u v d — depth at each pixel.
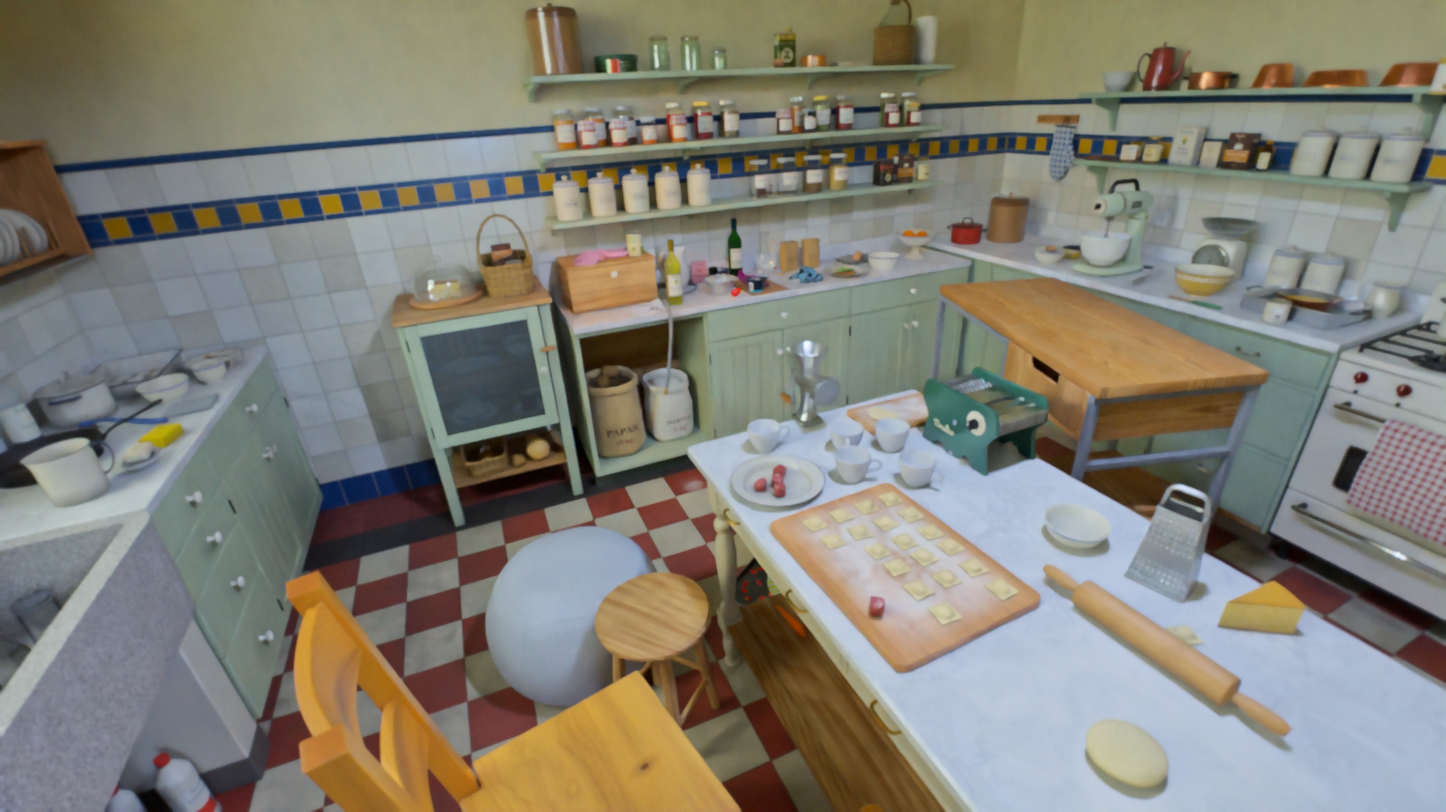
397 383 2.921
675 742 1.311
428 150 2.605
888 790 1.460
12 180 1.911
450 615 2.332
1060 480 1.510
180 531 1.636
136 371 2.378
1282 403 2.205
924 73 3.317
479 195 2.752
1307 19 2.357
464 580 2.508
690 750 1.293
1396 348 2.035
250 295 2.545
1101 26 3.117
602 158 2.900
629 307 2.884
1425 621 2.045
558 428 3.283
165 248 2.368
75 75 2.079
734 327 2.968
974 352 3.601
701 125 2.915
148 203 2.294
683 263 3.041
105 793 1.096
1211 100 2.726
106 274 2.322
